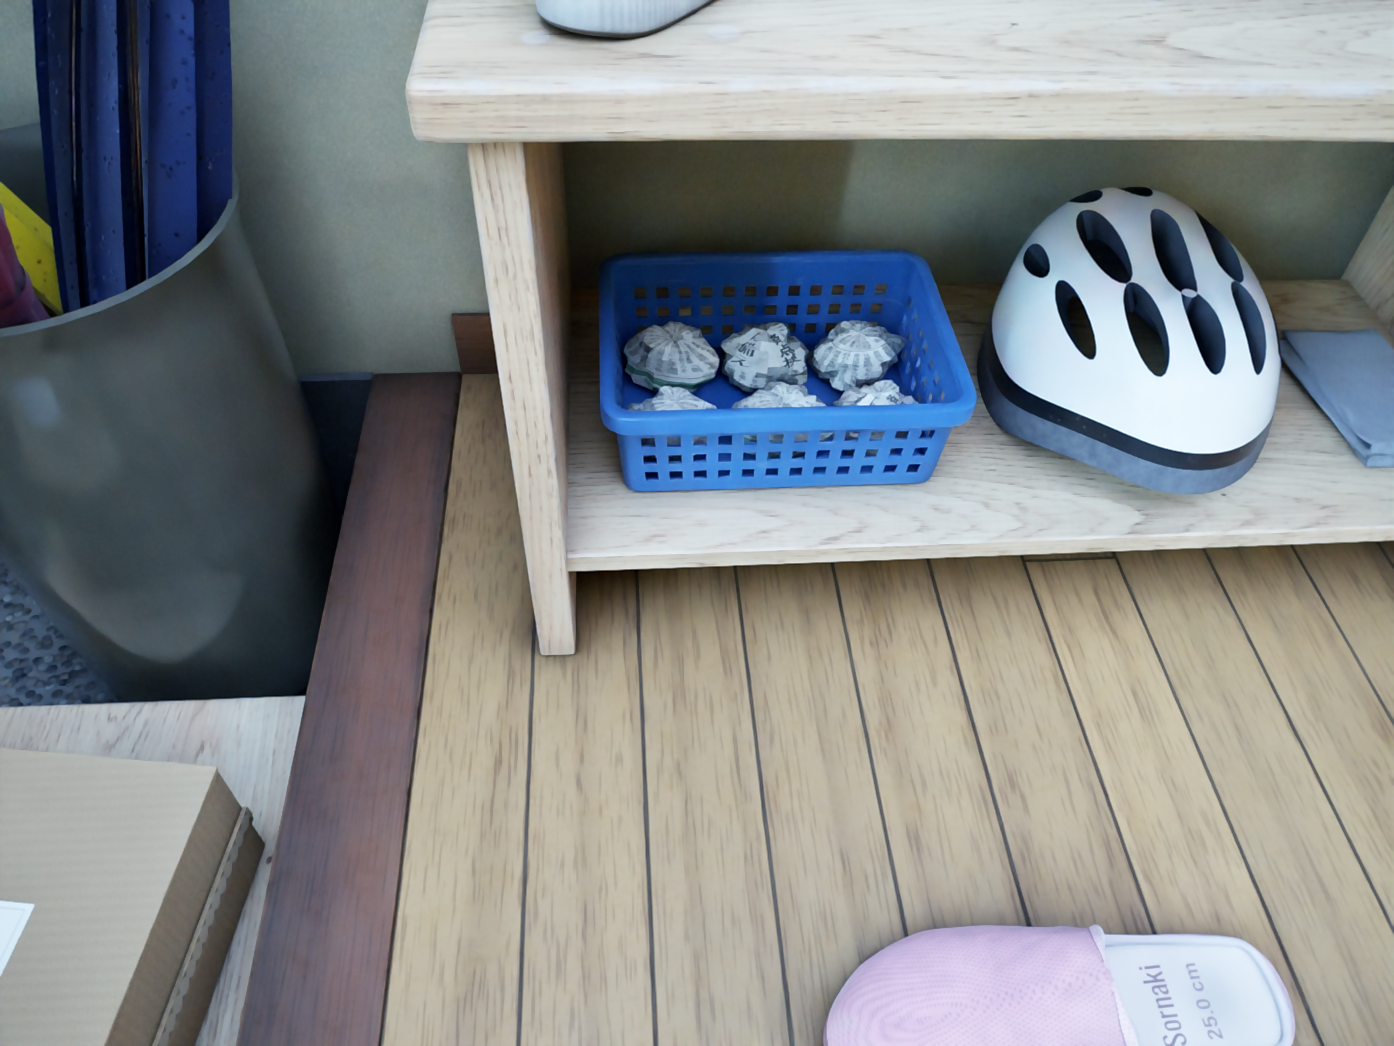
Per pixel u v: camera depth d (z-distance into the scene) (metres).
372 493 0.836
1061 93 0.437
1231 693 0.733
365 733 0.691
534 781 0.671
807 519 0.696
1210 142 0.824
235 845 0.668
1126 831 0.660
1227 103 0.445
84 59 0.567
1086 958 0.531
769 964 0.599
